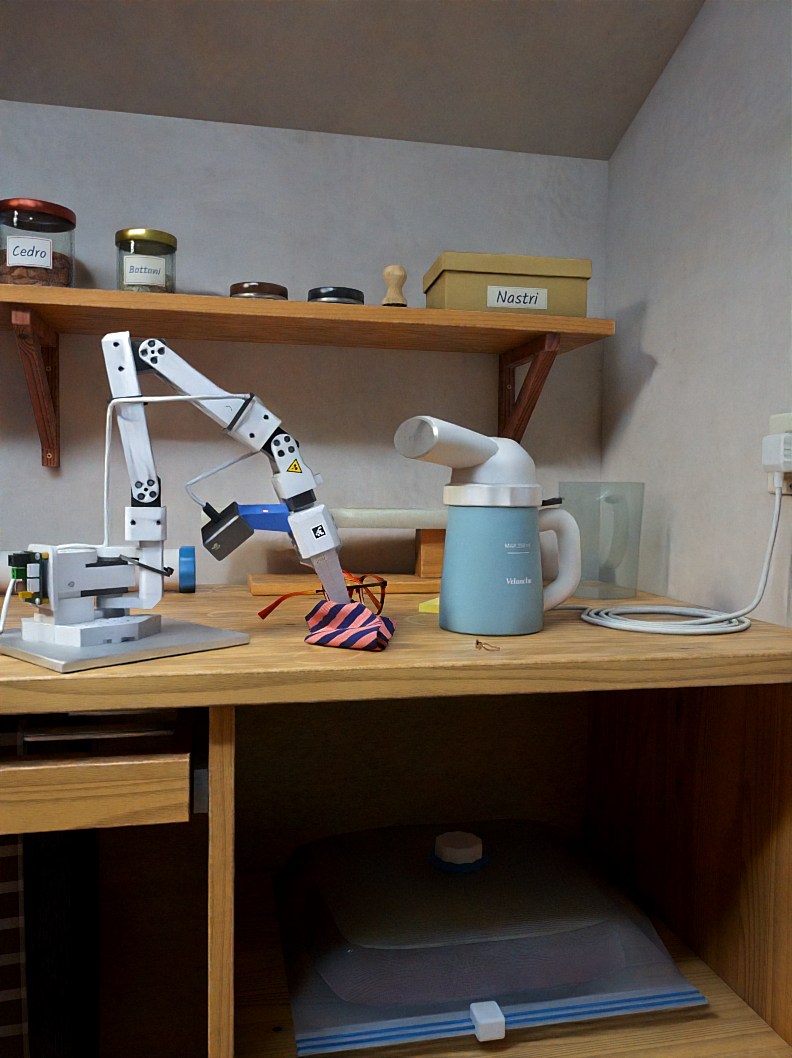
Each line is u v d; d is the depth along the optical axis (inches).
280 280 47.62
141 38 41.22
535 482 32.96
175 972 47.26
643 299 47.12
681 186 43.31
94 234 45.46
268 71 43.54
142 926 46.76
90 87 43.78
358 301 43.75
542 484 51.49
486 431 50.58
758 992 35.54
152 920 46.85
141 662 26.44
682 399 43.17
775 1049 33.27
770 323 36.36
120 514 46.43
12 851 31.00
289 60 42.98
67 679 24.52
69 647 26.84
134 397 28.21
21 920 31.20
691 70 42.43
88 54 41.89
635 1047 33.29
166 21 40.42
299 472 29.90
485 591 31.76
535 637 31.75
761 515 36.93
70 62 42.26
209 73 43.42
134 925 46.66
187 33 41.11
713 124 40.55
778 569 35.81
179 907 47.13
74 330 44.29
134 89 44.08
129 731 32.14
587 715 51.74
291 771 48.08
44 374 41.57
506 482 31.87
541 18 41.57
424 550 45.87
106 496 28.76
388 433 49.34
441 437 30.39
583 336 44.17
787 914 33.76
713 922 38.75
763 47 36.86
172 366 28.57
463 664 27.03
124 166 45.61
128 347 28.17
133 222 45.84
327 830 48.68
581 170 51.03
